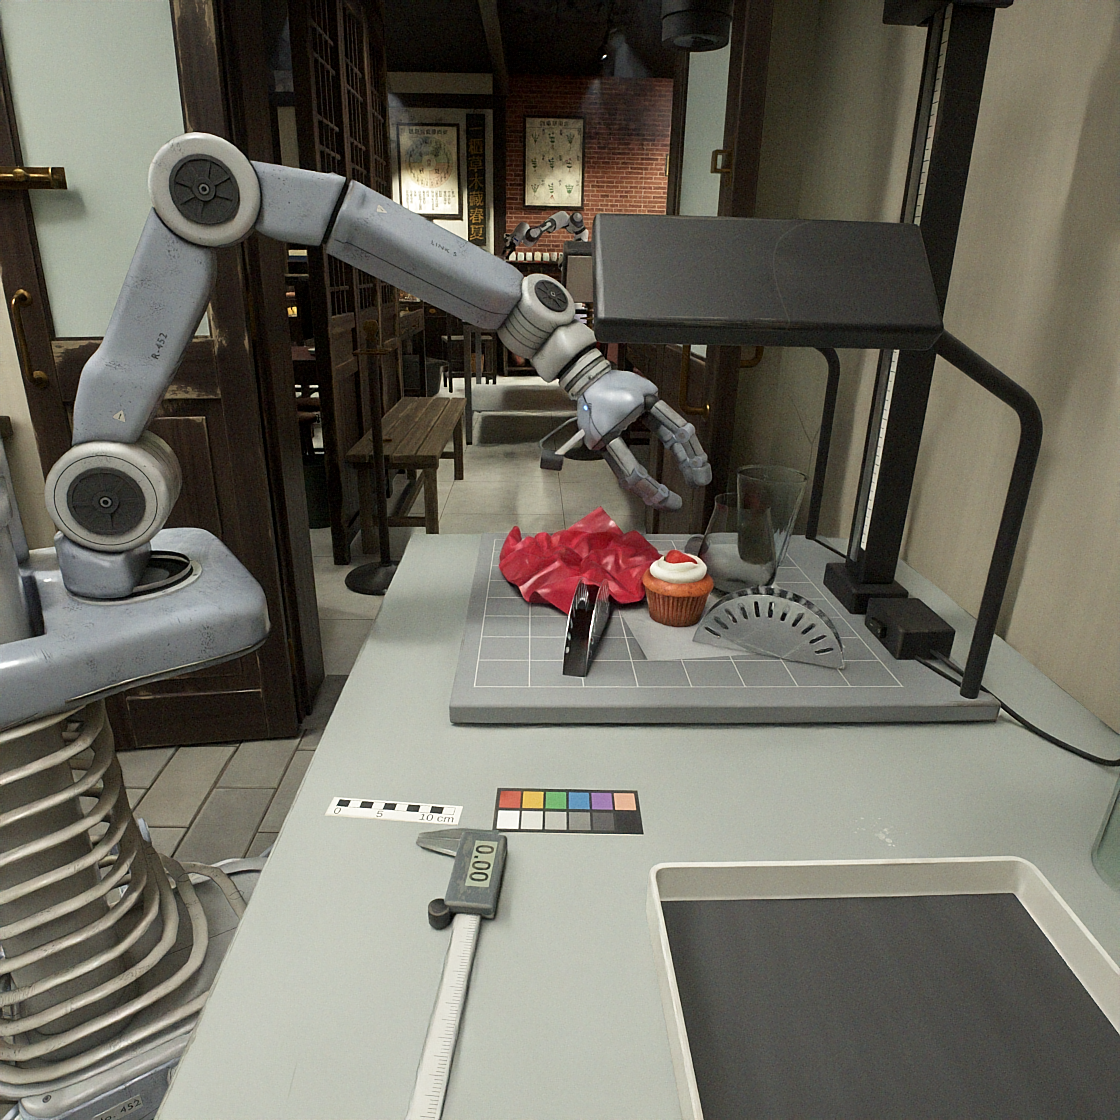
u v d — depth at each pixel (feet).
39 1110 2.597
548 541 3.164
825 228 1.601
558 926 1.525
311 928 1.505
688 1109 1.106
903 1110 1.153
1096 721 2.259
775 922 1.505
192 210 2.228
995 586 2.097
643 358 12.080
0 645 2.221
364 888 1.608
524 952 1.464
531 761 2.042
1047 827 1.814
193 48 4.492
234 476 5.460
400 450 9.866
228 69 4.756
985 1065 1.221
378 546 10.717
